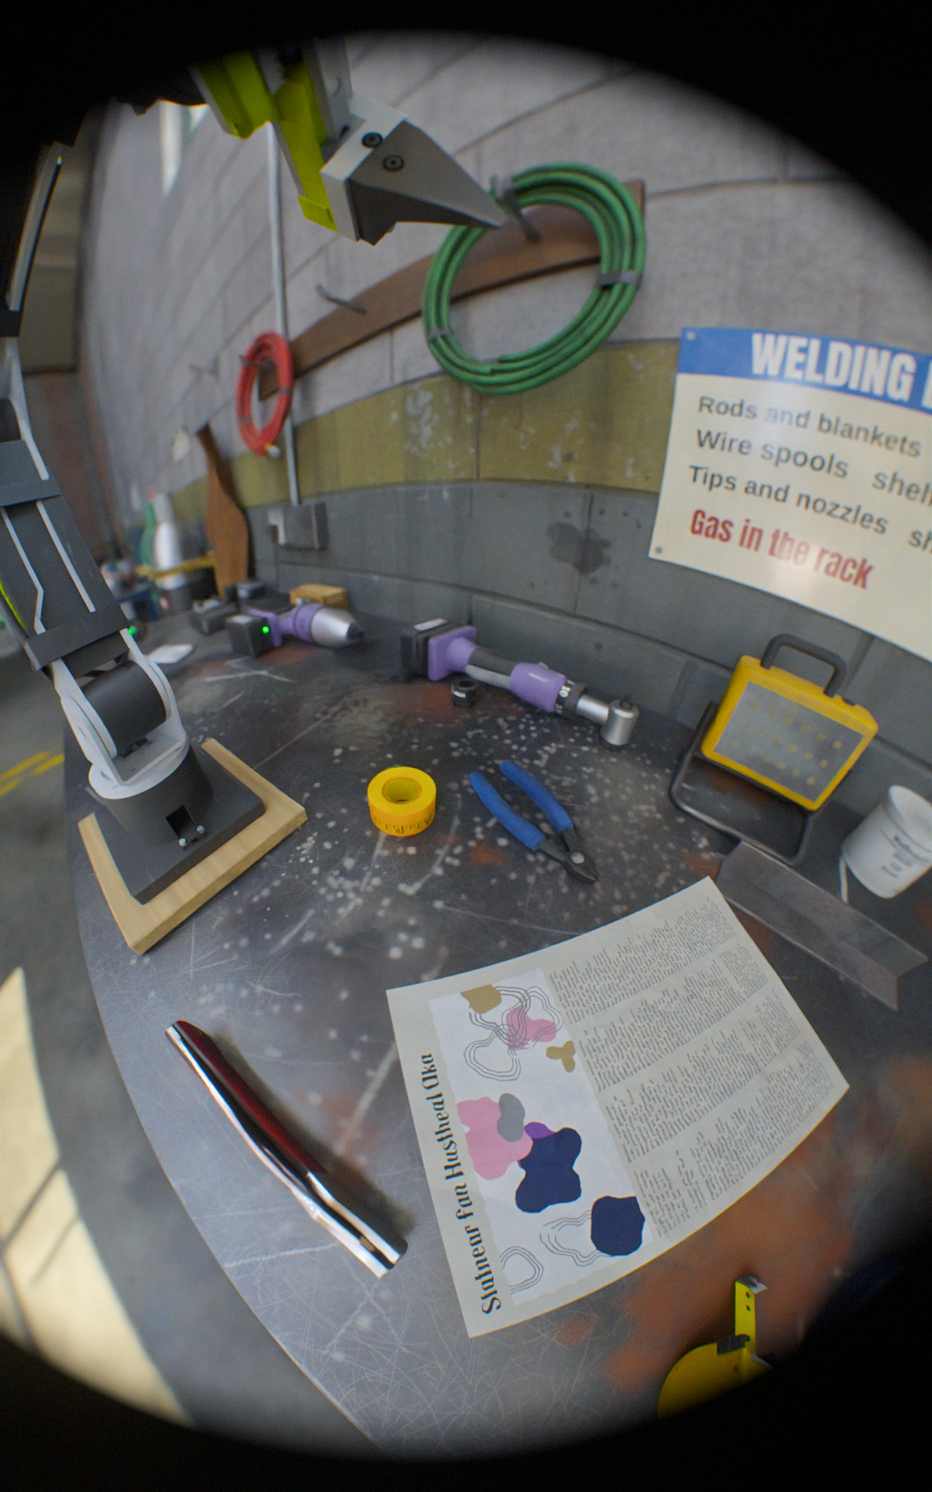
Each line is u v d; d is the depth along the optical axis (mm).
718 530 306
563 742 423
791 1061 125
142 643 809
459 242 227
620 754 402
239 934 238
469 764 394
